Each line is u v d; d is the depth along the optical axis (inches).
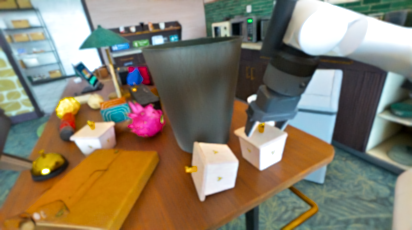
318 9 11.52
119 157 21.52
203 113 20.23
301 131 24.57
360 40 12.97
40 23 221.97
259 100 17.14
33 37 224.71
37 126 127.79
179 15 163.64
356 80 61.28
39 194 19.71
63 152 26.37
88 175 18.96
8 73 127.81
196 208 16.15
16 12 226.67
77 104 38.41
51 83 247.32
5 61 125.44
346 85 64.14
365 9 73.32
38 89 224.52
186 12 165.42
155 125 26.31
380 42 12.74
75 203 16.30
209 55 17.64
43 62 250.85
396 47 12.80
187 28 170.13
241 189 17.41
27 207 18.38
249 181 18.14
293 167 19.11
